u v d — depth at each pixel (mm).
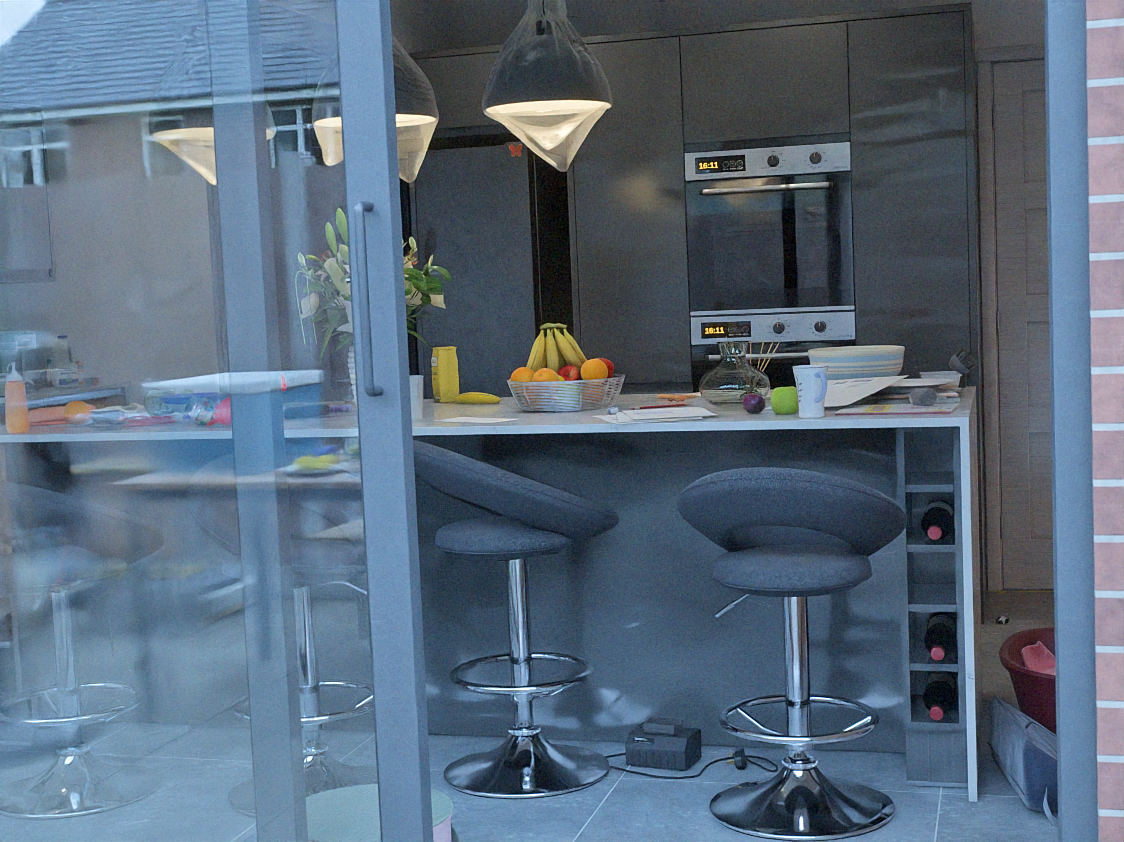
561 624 4329
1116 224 2038
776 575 3470
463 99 5890
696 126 5659
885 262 5521
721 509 3483
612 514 3953
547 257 5921
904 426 3672
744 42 5584
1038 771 3585
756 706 4199
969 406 3913
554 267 6011
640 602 4261
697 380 5745
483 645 4398
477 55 5859
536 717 4375
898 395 4115
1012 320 6014
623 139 5737
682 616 4232
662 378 5781
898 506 3510
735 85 5607
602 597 4289
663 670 4261
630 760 4090
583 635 4314
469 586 4393
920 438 3988
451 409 4564
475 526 3965
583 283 5829
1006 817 3598
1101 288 2051
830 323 5594
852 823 3543
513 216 5734
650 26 6288
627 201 5754
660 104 5687
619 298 5797
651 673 4271
